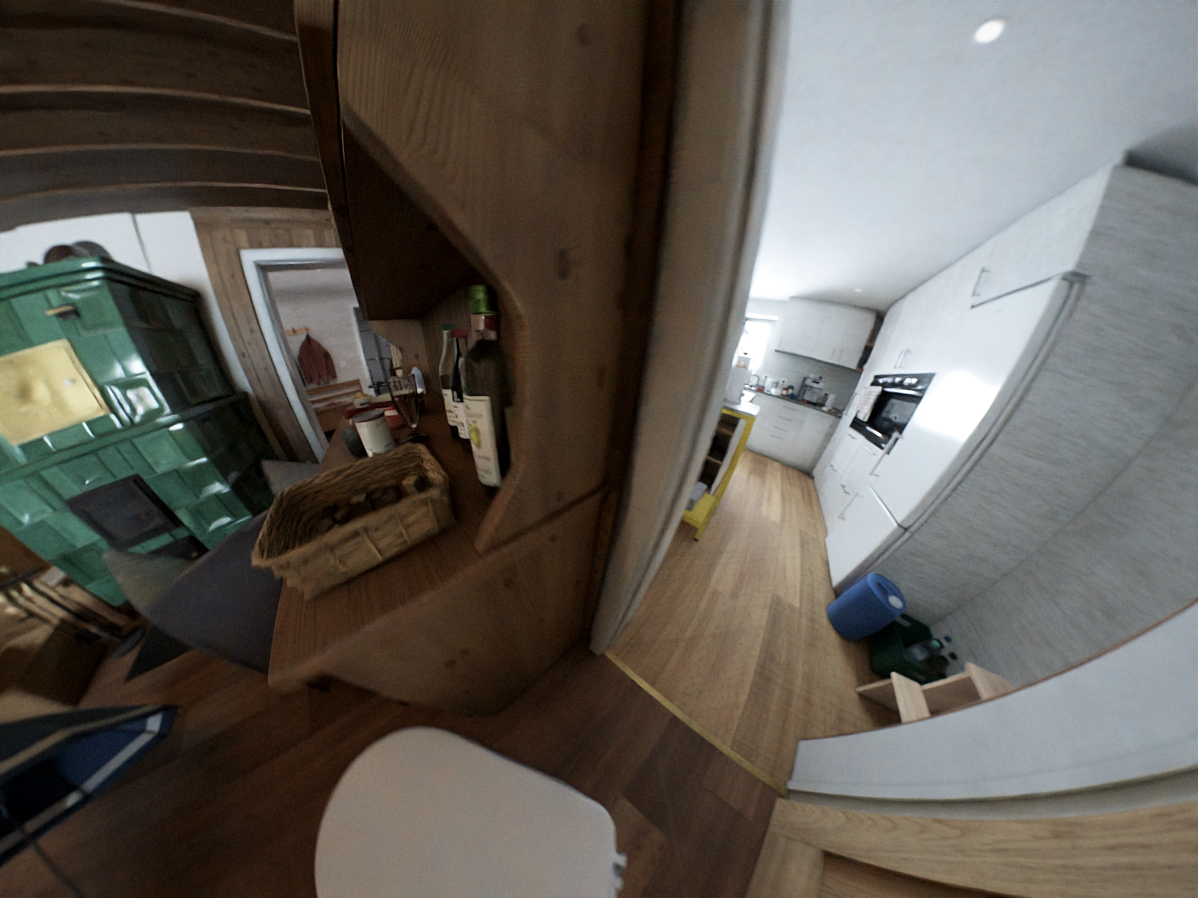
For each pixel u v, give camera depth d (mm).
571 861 140
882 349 1248
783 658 736
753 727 532
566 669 760
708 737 530
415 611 196
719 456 1712
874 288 1099
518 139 89
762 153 110
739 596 1048
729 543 1401
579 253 177
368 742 413
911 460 702
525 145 94
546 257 158
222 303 556
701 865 228
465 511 323
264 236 565
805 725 493
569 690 691
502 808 193
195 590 202
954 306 471
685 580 1155
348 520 246
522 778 236
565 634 693
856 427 1488
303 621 141
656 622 948
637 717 611
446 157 74
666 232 202
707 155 112
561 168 119
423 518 253
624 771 464
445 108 55
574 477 338
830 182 484
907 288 866
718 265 168
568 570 467
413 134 57
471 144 77
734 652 796
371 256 250
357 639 151
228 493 620
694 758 480
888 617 584
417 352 1030
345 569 185
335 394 2703
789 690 617
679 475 342
